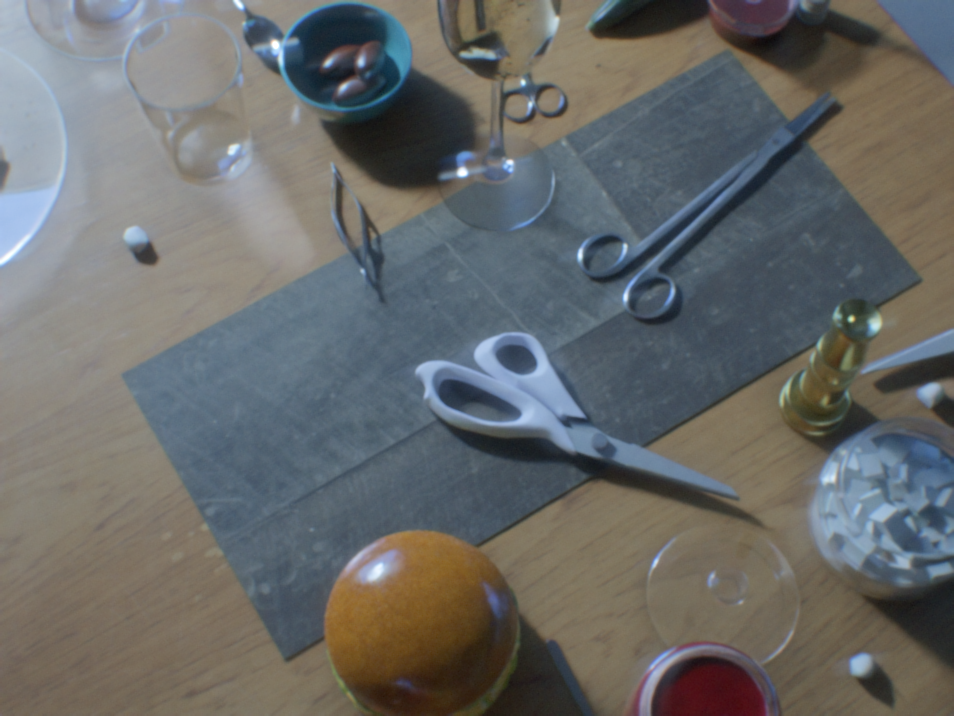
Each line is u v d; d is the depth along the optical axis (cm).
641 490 89.8
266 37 103.1
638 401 92.1
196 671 85.3
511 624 80.5
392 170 99.0
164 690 84.8
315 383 92.5
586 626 86.4
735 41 102.5
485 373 92.8
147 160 99.3
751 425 91.5
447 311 94.6
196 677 85.1
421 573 79.6
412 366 93.0
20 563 87.9
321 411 91.8
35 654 85.6
